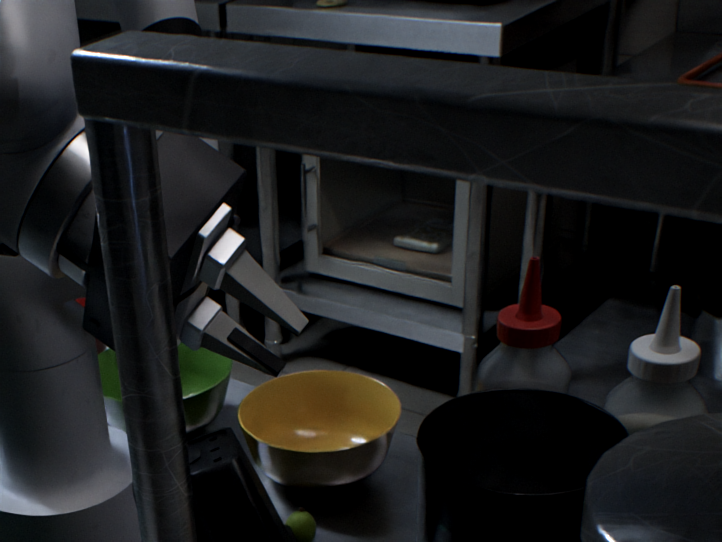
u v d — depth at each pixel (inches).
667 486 10.85
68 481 31.34
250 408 36.25
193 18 28.13
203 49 12.50
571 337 90.99
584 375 86.03
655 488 10.87
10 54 19.49
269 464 34.45
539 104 9.80
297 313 21.19
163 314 15.01
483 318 90.60
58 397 29.88
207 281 21.24
